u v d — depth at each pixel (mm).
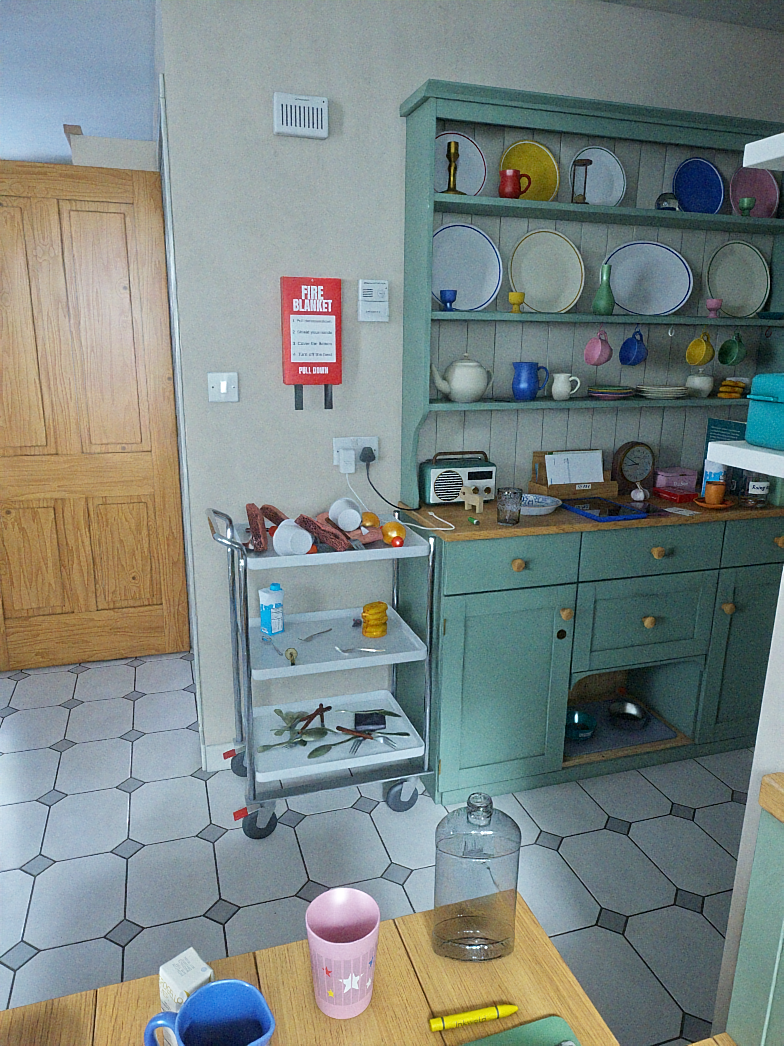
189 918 1824
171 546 3195
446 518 2180
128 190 2810
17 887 1915
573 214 2206
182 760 2494
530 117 2031
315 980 725
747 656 2508
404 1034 710
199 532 2235
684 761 2528
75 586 3113
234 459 2212
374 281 2177
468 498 2274
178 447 3141
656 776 2439
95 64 2786
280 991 755
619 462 2509
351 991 713
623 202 2372
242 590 1906
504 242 2284
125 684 3026
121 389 2981
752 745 2620
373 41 2045
